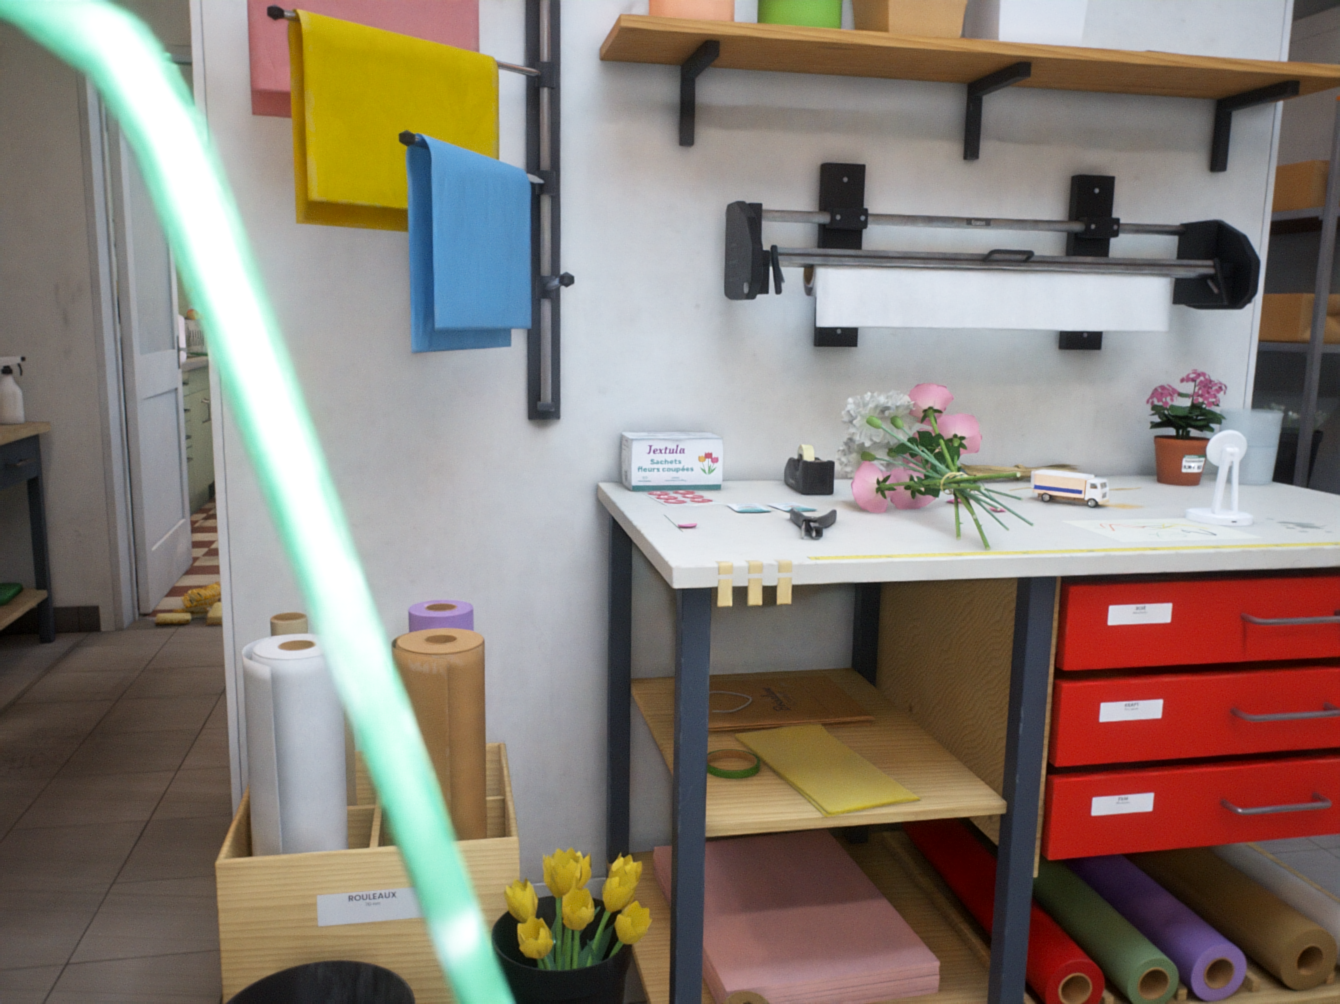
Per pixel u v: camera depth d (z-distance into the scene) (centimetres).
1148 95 220.4
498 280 173.7
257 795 166.0
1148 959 173.8
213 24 185.2
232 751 206.2
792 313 213.4
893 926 187.9
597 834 223.7
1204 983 176.8
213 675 372.0
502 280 175.2
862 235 210.6
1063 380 227.2
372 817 185.3
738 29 179.0
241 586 201.5
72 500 410.3
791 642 225.0
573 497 211.0
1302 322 360.5
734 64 199.6
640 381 209.8
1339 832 173.4
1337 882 247.0
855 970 175.1
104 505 412.8
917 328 219.0
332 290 196.0
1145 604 159.4
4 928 219.5
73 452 407.6
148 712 337.3
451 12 183.1
